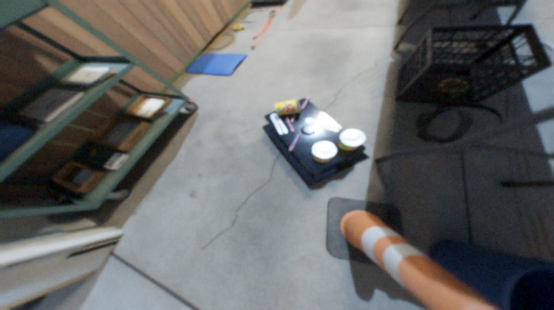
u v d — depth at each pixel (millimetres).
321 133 646
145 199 824
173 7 1161
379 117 803
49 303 662
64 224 742
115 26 917
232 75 1230
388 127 767
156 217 763
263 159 809
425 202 589
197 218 722
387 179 653
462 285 210
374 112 823
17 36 662
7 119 661
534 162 587
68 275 605
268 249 610
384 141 736
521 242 491
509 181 552
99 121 976
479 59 753
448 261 440
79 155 909
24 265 495
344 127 813
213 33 1548
